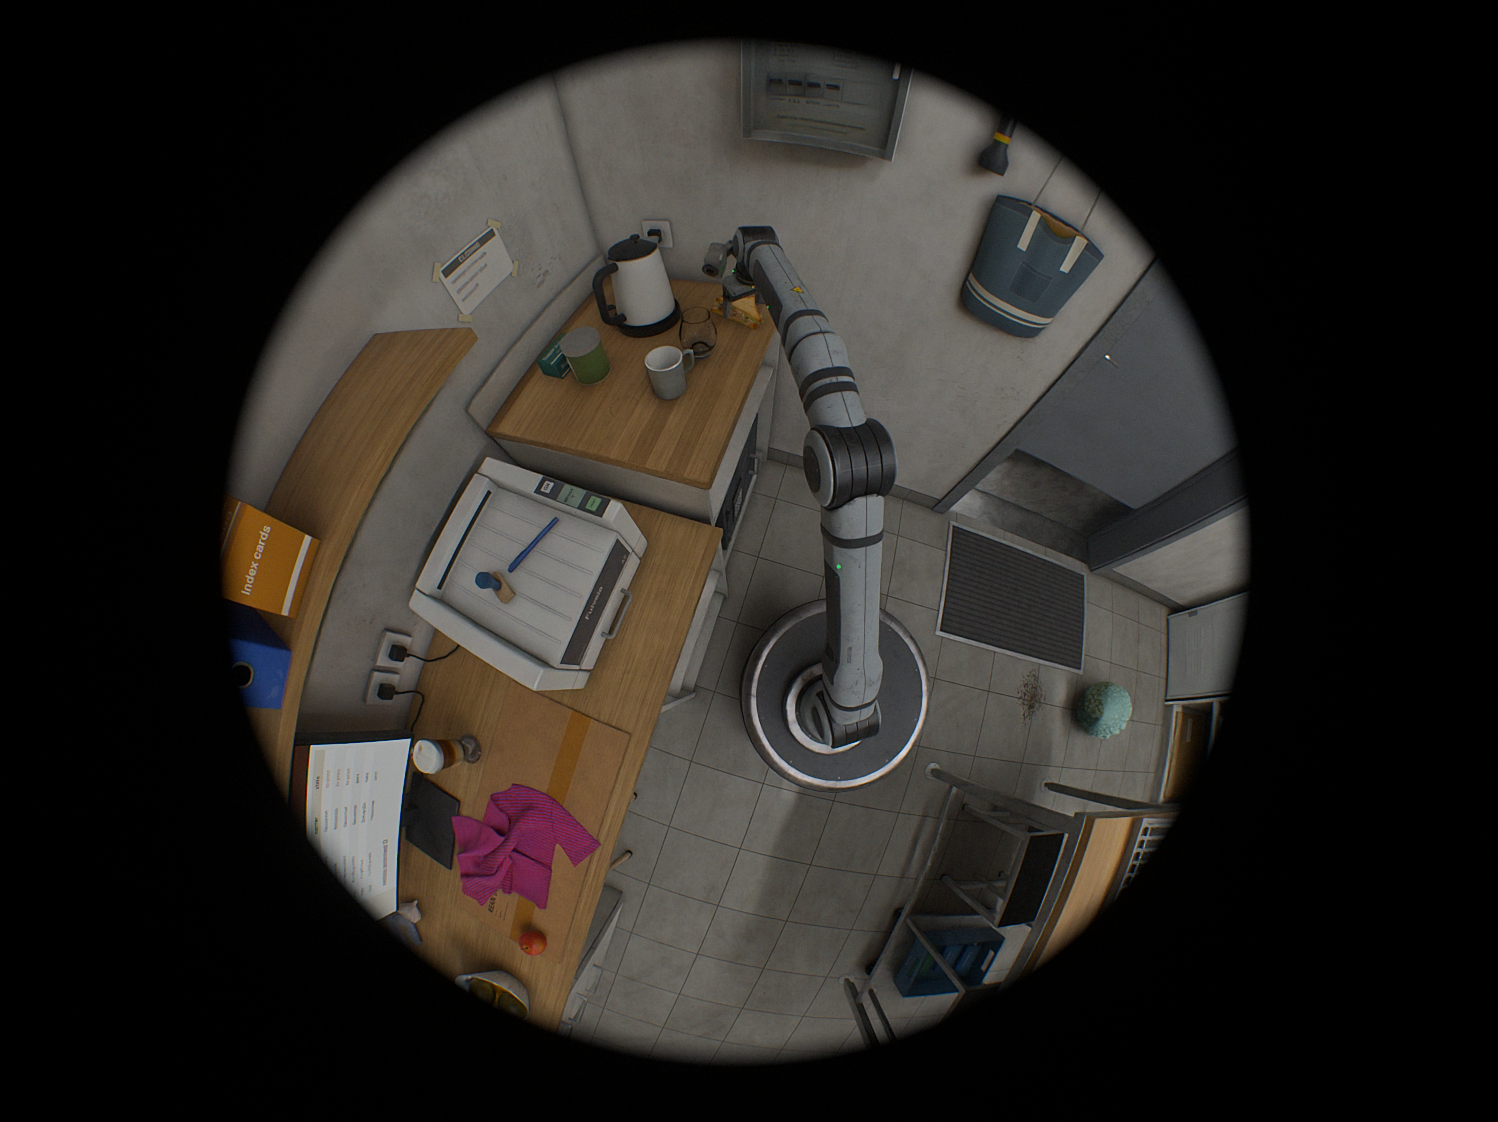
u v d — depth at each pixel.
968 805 1.203
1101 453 1.110
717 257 0.673
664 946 1.036
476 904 0.530
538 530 0.660
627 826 1.233
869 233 0.667
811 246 0.751
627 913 1.091
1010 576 1.555
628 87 0.409
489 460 0.670
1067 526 1.626
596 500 0.630
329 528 0.281
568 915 0.546
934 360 0.945
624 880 1.148
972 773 1.272
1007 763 1.272
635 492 0.858
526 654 0.571
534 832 0.612
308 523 0.284
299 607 0.248
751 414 1.102
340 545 0.286
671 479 0.734
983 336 0.798
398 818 0.495
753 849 1.206
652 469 0.720
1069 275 0.486
